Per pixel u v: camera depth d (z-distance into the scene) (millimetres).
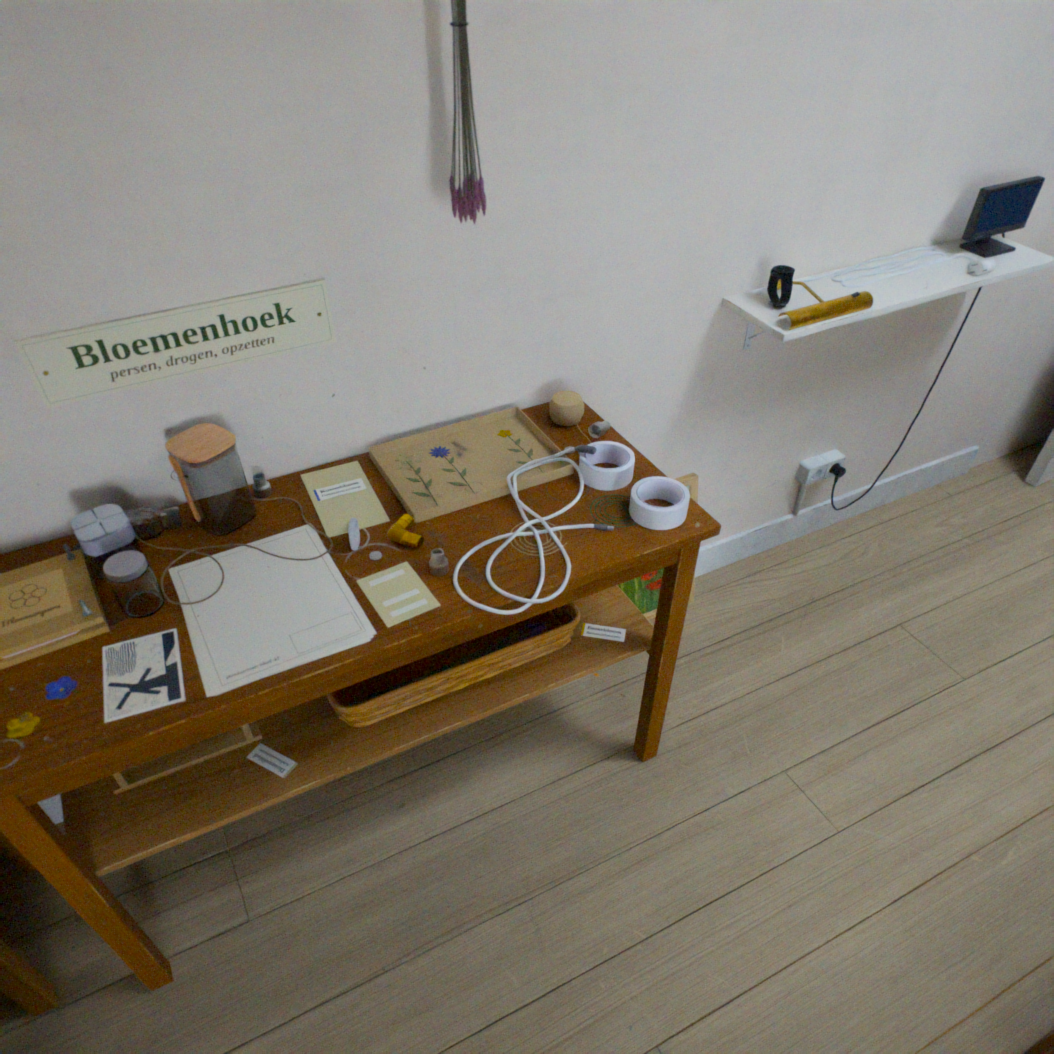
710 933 1671
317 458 1575
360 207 1309
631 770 1956
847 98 1616
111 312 1235
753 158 1603
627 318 1712
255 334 1352
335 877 1760
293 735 1550
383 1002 1575
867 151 1727
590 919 1692
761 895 1730
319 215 1287
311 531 1424
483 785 1927
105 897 1350
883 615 2334
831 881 1752
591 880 1754
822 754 1989
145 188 1152
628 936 1667
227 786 1469
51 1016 1557
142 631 1257
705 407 2007
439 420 1653
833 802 1892
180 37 1062
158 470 1436
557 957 1636
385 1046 1518
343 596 1305
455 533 1428
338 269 1357
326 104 1191
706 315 1812
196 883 1751
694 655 2224
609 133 1428
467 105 1137
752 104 1524
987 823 1852
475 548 1389
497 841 1821
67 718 1136
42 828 1167
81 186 1115
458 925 1684
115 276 1206
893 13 1541
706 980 1604
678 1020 1551
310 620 1266
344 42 1152
